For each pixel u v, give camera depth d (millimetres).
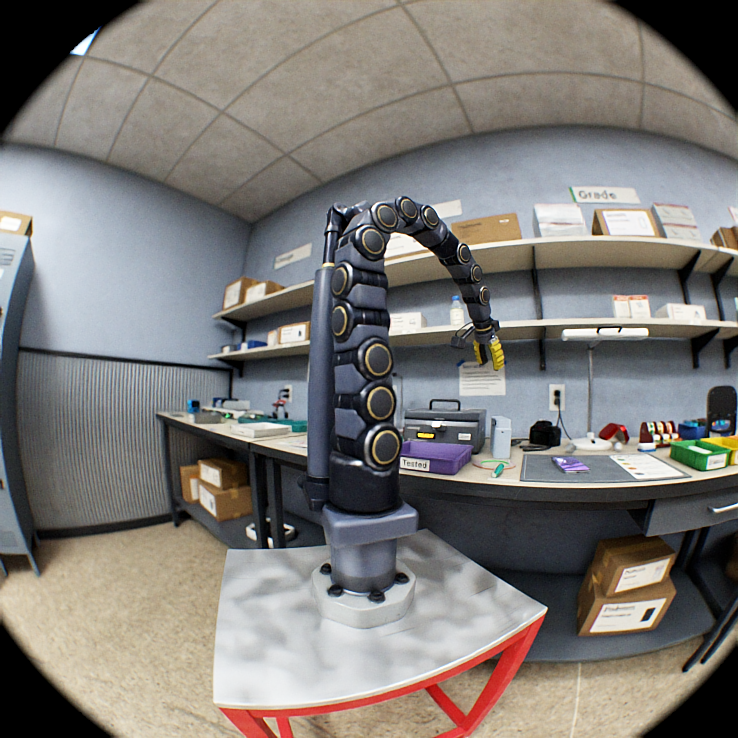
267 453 870
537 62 544
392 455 346
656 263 734
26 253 451
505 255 1016
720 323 449
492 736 231
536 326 888
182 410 1821
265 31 442
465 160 1294
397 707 440
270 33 465
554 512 999
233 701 111
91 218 990
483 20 368
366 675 191
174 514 1551
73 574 546
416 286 1424
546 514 1017
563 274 1045
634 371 864
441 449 803
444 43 583
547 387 1076
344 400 365
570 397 1019
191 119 924
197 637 625
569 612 611
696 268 608
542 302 1099
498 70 694
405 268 1231
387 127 1276
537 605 285
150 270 1535
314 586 333
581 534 911
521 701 359
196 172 1453
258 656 198
